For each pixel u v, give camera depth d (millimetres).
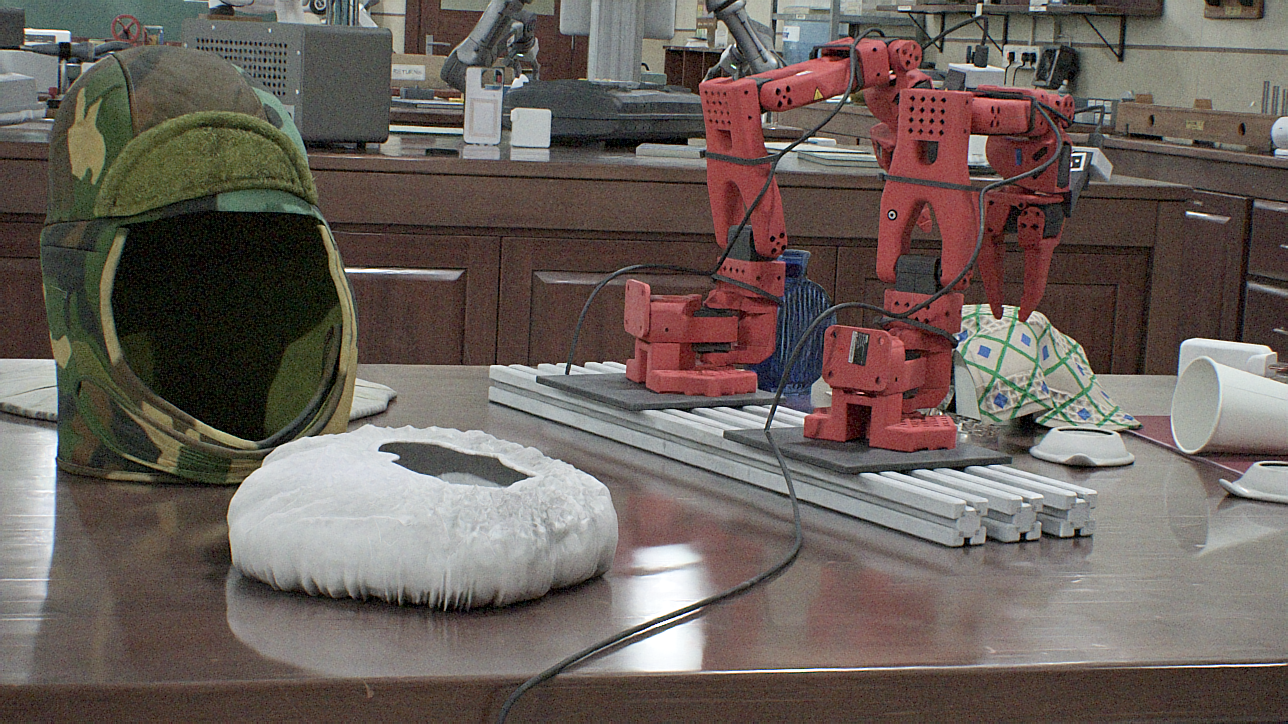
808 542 1553
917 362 1744
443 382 2172
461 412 2007
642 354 1962
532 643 1259
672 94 5190
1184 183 7256
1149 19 9155
